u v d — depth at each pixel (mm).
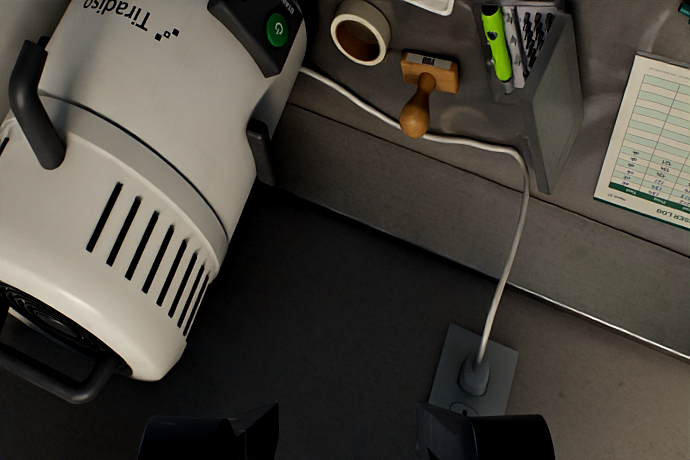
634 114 694
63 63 628
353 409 812
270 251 889
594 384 806
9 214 573
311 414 813
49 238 567
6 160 601
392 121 874
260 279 876
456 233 865
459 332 832
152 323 610
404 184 893
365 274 871
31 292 579
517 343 829
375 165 905
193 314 663
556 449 783
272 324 855
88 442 817
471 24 701
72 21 654
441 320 844
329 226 897
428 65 749
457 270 865
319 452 797
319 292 866
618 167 764
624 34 632
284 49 688
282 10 688
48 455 814
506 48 686
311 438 803
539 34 648
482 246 857
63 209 575
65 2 793
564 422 793
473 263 850
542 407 801
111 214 587
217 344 850
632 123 705
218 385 832
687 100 653
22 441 822
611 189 797
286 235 896
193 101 636
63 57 631
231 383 832
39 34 766
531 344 827
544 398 804
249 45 668
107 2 645
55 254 566
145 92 617
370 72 826
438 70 746
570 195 844
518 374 816
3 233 571
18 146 603
